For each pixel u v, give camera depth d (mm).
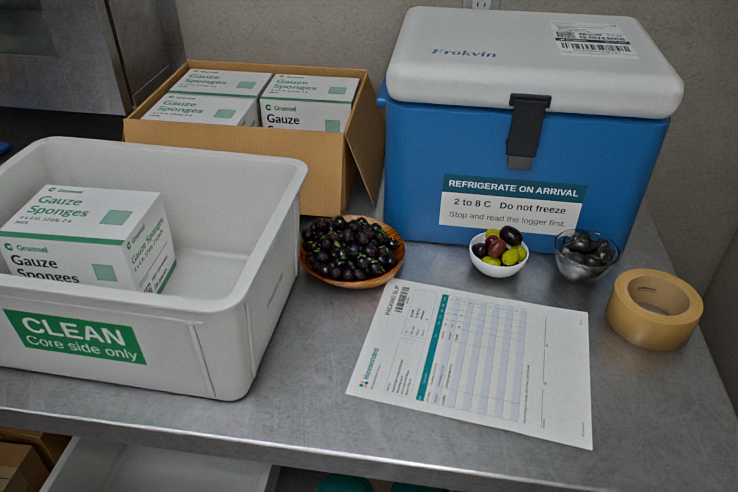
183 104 993
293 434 630
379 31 1122
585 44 799
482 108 772
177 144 918
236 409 656
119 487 1208
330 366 707
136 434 645
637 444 624
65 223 719
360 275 789
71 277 727
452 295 808
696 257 1332
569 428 637
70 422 650
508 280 836
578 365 709
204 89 1045
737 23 1021
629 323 730
